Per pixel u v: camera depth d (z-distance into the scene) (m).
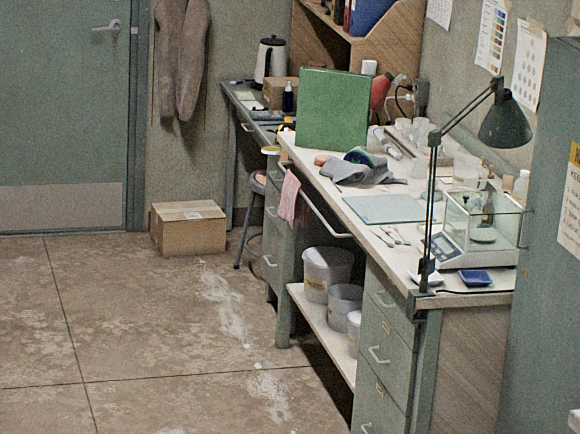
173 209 6.327
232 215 6.625
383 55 5.528
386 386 4.196
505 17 4.789
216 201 6.578
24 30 6.030
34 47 6.069
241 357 5.379
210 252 6.324
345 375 4.682
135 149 6.355
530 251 3.765
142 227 6.508
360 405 4.445
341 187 4.645
